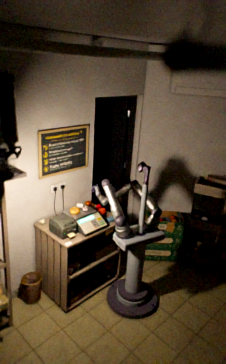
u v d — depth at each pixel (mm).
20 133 2743
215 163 3966
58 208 3336
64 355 2696
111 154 4252
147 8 1069
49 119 2914
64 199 3359
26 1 1171
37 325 2958
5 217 2520
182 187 4145
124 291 3239
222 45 830
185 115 3806
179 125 3859
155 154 4035
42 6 1263
